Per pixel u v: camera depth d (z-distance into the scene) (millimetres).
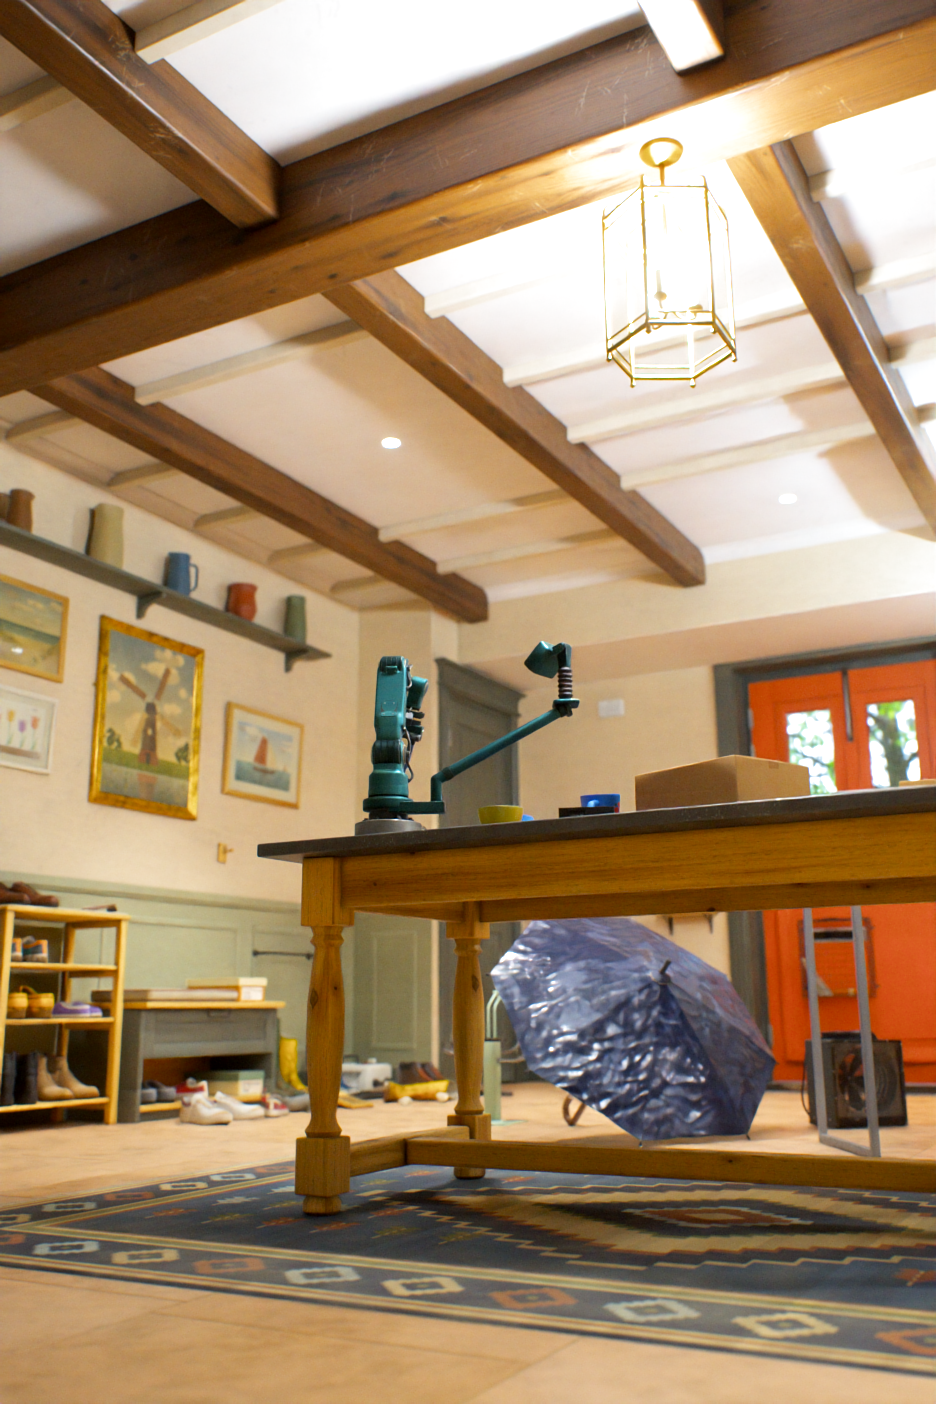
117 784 5506
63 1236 2385
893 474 5769
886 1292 1852
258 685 6489
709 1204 2693
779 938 7055
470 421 5207
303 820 6682
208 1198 2852
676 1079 4004
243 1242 2305
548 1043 4005
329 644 7101
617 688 7691
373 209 3416
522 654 7152
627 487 5740
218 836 6070
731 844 2356
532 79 3246
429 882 2649
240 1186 3043
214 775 6100
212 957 5925
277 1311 1796
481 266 4121
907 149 3558
